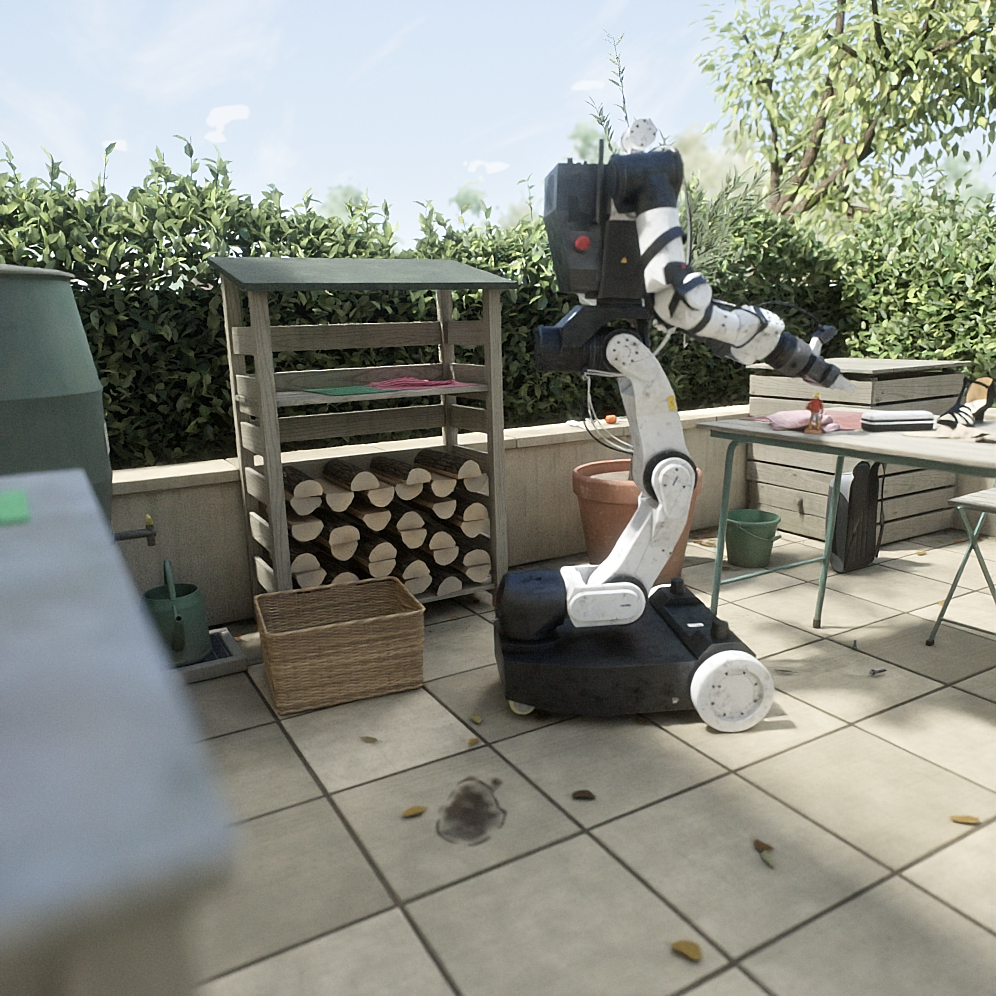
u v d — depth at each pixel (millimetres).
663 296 1794
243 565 2869
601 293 1965
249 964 1332
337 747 2007
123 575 598
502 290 3653
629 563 2150
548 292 3956
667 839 1616
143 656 448
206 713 2205
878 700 2169
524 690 2072
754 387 3884
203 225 3043
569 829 1658
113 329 2865
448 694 2274
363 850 1613
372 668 2237
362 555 2716
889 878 1490
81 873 269
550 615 2131
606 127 2850
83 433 2117
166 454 3069
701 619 2254
